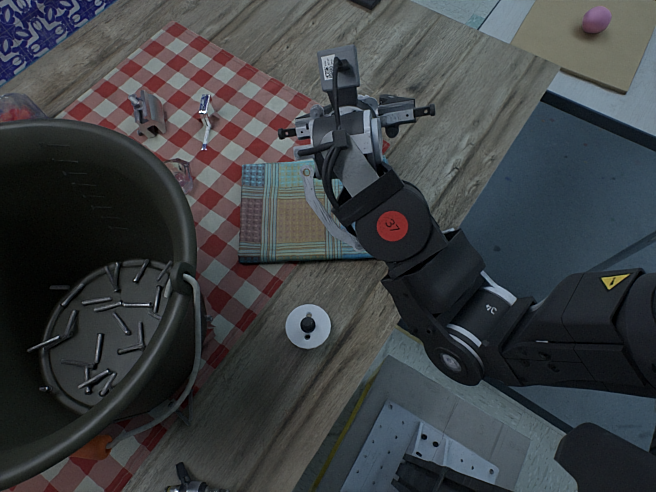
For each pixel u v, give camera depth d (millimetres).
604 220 1537
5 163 413
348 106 398
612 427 1256
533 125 1715
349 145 337
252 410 515
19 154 410
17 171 423
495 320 373
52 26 745
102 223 516
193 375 366
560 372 295
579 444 235
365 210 342
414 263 352
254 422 509
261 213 611
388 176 330
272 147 675
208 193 641
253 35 780
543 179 1610
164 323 321
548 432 1250
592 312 262
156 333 323
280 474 487
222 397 521
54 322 557
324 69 387
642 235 1512
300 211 615
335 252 581
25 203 456
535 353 302
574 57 902
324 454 1227
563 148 1668
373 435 809
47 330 553
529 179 1610
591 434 229
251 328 556
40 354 539
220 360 539
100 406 300
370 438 807
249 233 596
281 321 560
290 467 490
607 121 854
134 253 581
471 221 1538
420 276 345
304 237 595
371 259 596
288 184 634
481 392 1296
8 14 682
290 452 496
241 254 581
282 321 560
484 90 723
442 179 650
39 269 523
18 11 691
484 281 397
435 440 800
